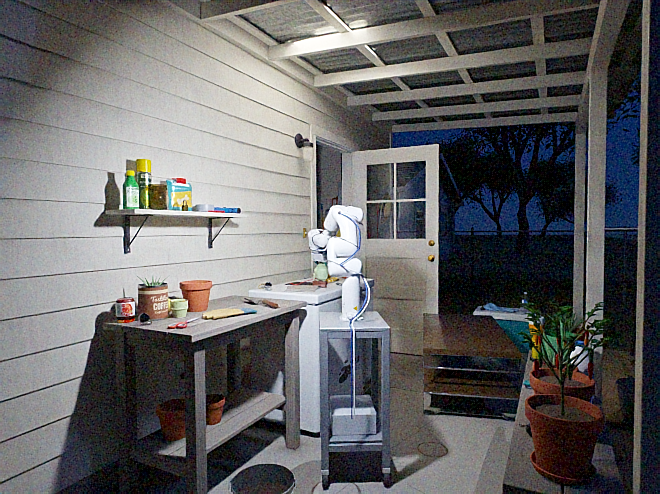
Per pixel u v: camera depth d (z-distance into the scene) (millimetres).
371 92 4015
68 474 1824
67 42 1800
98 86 1925
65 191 1799
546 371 1744
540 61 3062
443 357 3564
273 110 3131
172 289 2308
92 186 1906
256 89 2944
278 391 2622
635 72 3064
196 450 1736
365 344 3127
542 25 2515
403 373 3663
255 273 2951
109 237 1987
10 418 1627
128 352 1934
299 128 3445
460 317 3799
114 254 2005
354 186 4418
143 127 2139
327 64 3347
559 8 2156
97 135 1919
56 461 1784
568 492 1263
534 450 1503
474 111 4183
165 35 2258
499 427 2656
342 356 2786
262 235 3030
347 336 2019
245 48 2795
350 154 4413
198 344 1738
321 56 3193
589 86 2635
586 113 3540
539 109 4384
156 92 2211
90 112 1895
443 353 2806
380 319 2204
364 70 3329
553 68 3248
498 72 3405
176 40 2324
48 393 1752
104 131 1950
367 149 4711
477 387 2885
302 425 2551
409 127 5136
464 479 2108
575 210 4338
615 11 1872
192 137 2431
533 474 1357
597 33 2166
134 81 2096
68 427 1825
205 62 2514
